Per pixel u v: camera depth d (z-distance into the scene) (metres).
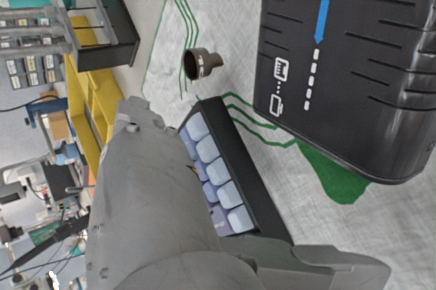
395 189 0.153
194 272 0.087
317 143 0.148
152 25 0.323
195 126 0.242
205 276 0.086
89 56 0.343
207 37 0.245
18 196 1.179
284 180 0.219
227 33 0.224
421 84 0.106
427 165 0.137
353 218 0.179
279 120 0.164
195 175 0.133
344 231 0.187
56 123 1.044
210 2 0.230
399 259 0.162
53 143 1.446
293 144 0.202
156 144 0.139
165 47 0.310
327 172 0.185
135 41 0.358
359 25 0.115
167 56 0.312
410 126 0.115
